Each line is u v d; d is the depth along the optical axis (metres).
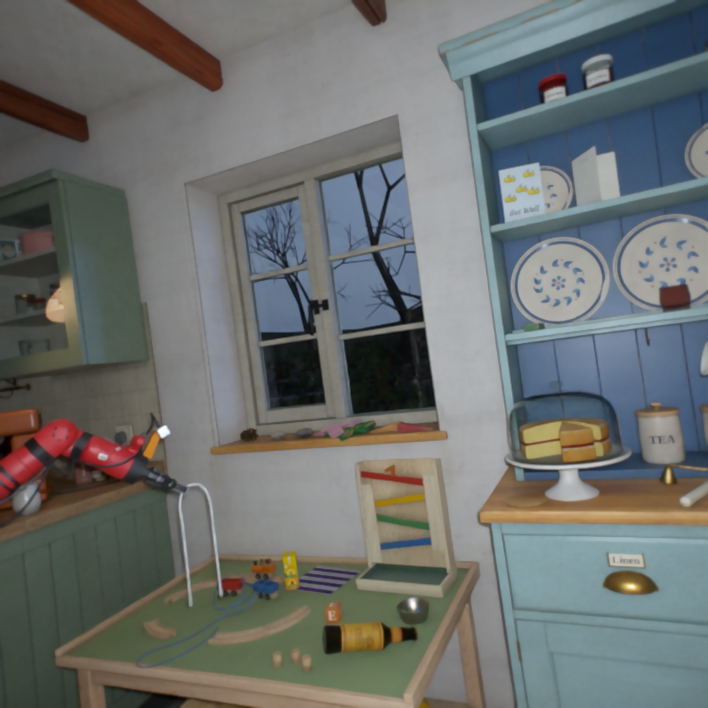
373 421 2.066
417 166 1.796
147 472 1.345
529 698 1.264
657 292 1.496
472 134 1.510
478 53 1.473
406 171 1.812
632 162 1.534
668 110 1.496
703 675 1.131
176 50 1.864
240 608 1.689
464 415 1.764
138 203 2.289
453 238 1.757
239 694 1.357
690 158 1.459
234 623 1.594
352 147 2.039
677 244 1.488
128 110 2.287
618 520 1.154
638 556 1.160
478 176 1.507
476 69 1.492
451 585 1.646
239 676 1.316
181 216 2.202
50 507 1.873
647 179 1.521
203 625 1.610
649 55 1.510
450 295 1.767
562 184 1.593
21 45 1.874
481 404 1.740
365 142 2.009
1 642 1.646
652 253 1.511
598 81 1.430
